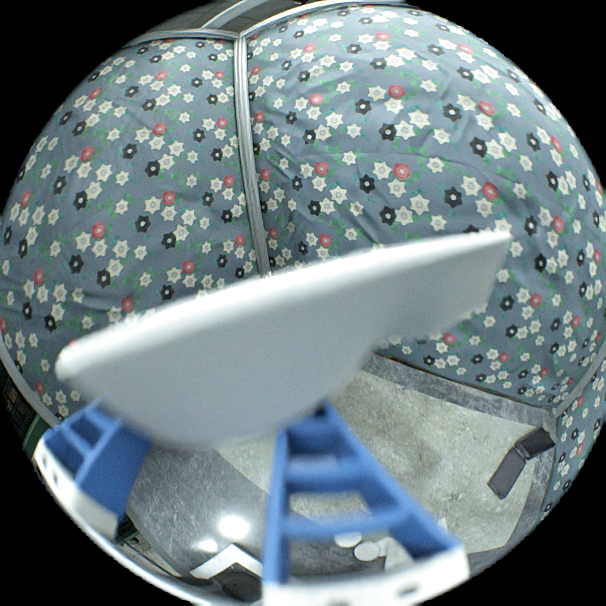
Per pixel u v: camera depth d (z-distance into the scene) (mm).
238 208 381
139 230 238
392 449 262
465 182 183
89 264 174
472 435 239
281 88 222
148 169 204
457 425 265
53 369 123
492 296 231
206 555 101
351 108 204
